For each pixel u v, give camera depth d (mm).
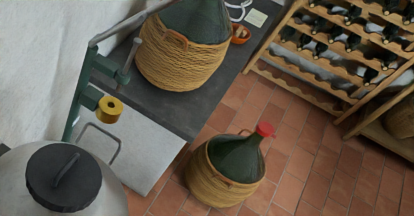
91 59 1217
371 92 2343
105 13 1405
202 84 1641
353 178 2358
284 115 2571
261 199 2147
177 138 1611
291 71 2538
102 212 792
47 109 1498
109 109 1309
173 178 2124
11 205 776
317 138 2497
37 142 922
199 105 1657
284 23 2369
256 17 2119
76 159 755
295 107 2632
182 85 1573
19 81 1136
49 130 1686
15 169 811
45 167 768
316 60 2407
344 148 2489
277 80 2630
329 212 2177
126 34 1810
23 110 1297
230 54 1895
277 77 2782
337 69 2373
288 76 2810
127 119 1707
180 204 2037
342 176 2349
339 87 2688
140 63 1615
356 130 2443
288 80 2784
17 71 1086
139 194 2029
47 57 1202
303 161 2363
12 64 1036
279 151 2379
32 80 1211
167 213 1993
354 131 2454
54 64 1283
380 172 2423
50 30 1108
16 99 1195
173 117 1591
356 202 2253
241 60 1883
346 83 2646
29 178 748
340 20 2198
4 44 941
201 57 1454
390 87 2511
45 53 1172
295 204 2168
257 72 2673
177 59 1470
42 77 1263
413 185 2409
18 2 883
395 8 2237
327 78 2695
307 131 2518
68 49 1309
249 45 1964
